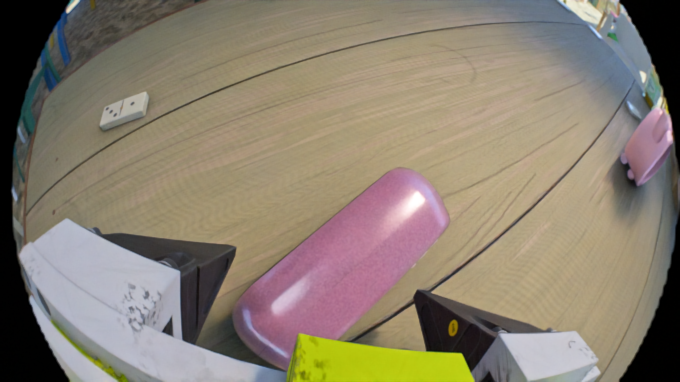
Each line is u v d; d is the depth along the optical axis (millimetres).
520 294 161
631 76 423
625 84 367
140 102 198
